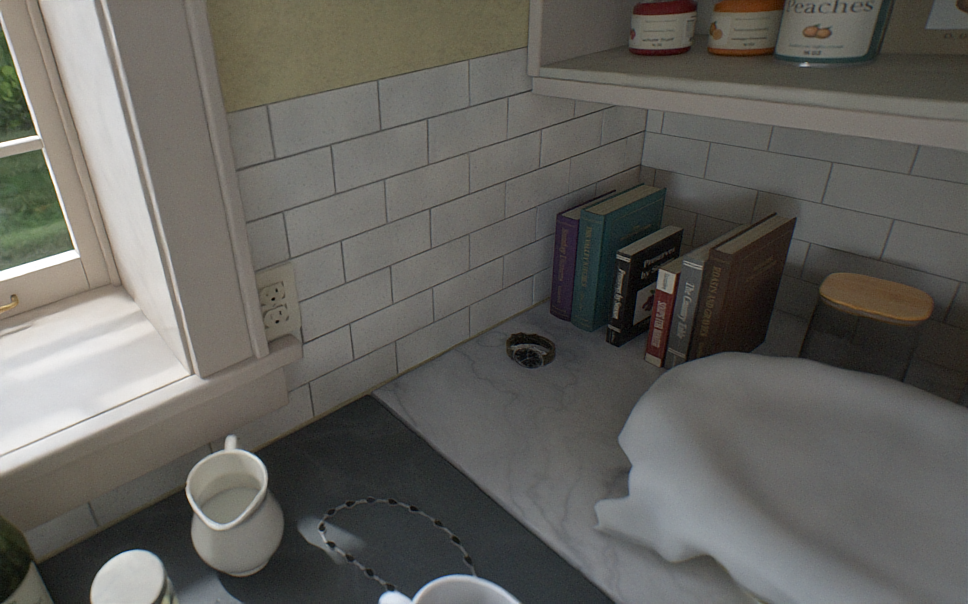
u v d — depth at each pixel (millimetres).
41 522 625
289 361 719
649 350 846
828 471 534
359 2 649
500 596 473
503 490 678
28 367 731
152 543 661
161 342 752
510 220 911
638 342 898
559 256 933
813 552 447
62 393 676
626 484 669
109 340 769
